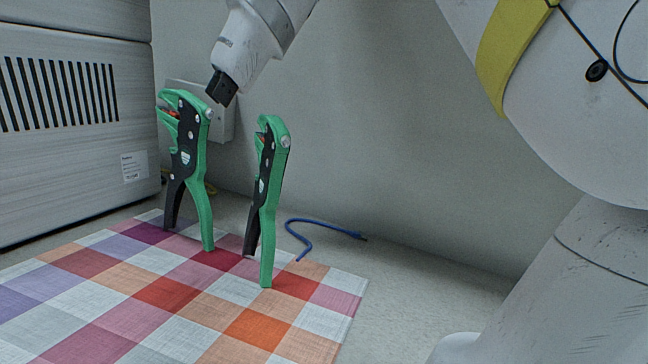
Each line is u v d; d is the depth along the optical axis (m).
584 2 0.086
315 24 0.503
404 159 0.558
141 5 0.437
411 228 0.615
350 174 0.601
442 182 0.557
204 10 0.544
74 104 0.405
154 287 0.397
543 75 0.099
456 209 0.572
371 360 0.364
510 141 0.497
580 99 0.094
